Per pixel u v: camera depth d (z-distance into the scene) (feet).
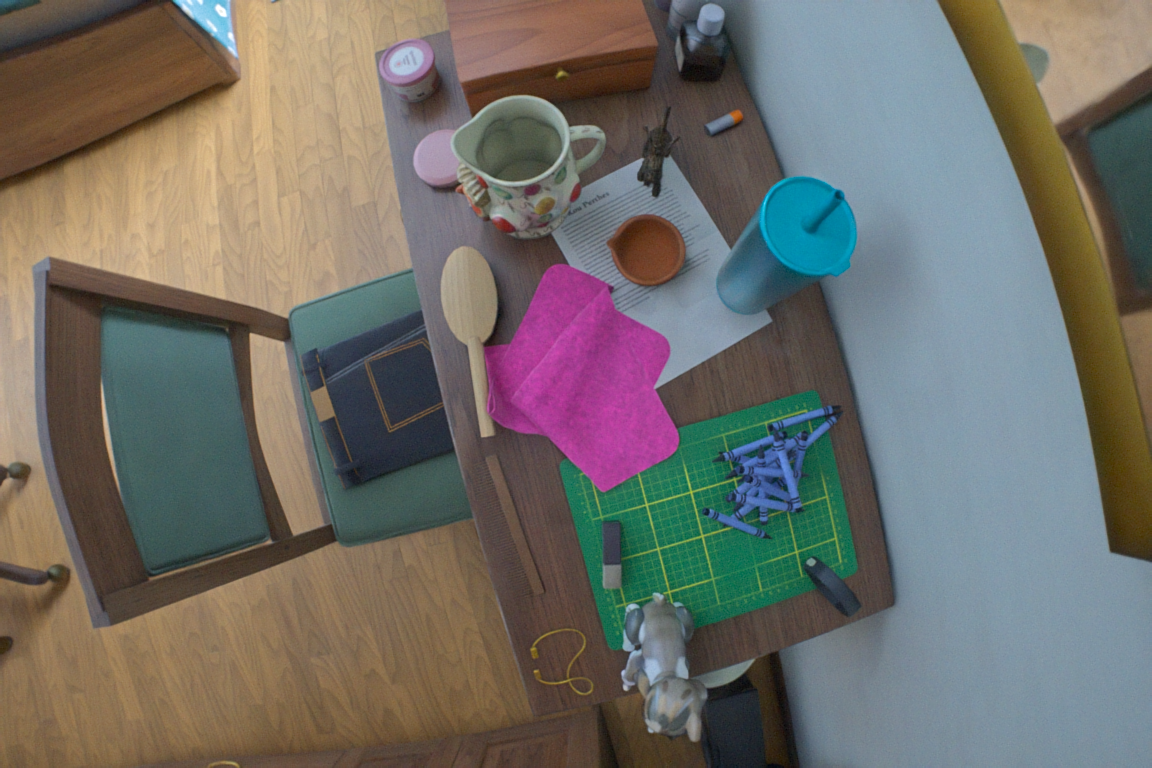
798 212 1.366
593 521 1.957
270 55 4.674
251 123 4.627
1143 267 0.667
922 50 1.081
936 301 1.381
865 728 2.484
